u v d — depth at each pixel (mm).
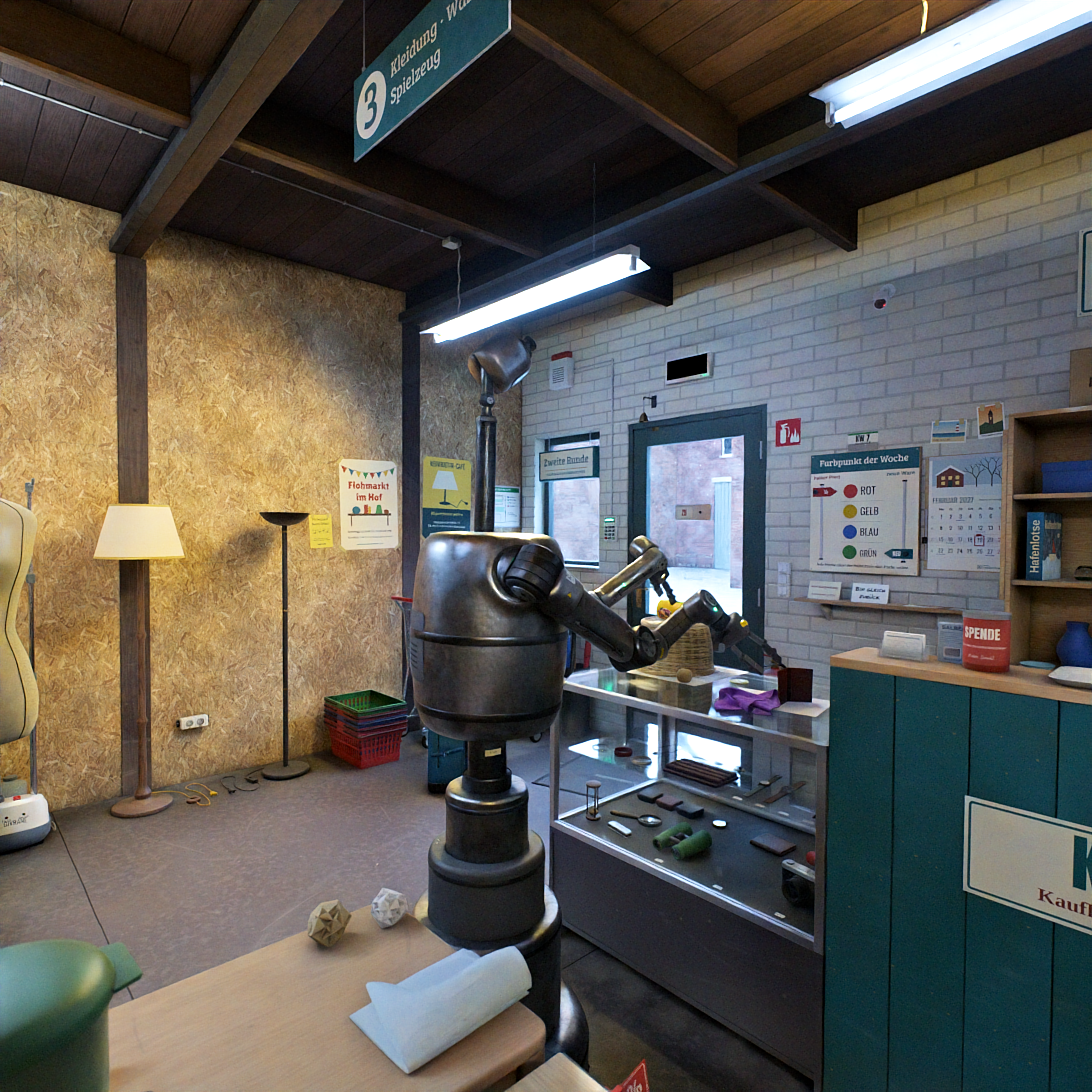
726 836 2252
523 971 951
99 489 3514
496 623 1506
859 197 3339
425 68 1470
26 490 3038
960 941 1418
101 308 3502
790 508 3753
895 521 3312
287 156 2654
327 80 2492
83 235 3443
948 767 1431
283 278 4127
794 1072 1785
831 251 3563
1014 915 1345
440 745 3640
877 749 1536
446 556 1538
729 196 3336
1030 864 1324
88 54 2212
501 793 1658
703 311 4153
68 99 2610
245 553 4013
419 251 4011
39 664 3361
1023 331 2945
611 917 2152
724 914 1839
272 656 4134
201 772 3877
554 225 3582
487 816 1613
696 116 2516
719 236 3787
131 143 2905
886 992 1528
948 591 3176
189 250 3773
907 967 1496
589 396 4878
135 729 3644
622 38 2233
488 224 3321
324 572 4346
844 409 3526
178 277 3739
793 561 3744
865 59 2367
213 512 3889
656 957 2020
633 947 2086
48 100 2617
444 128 2785
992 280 3029
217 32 2255
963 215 3109
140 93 2314
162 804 3447
